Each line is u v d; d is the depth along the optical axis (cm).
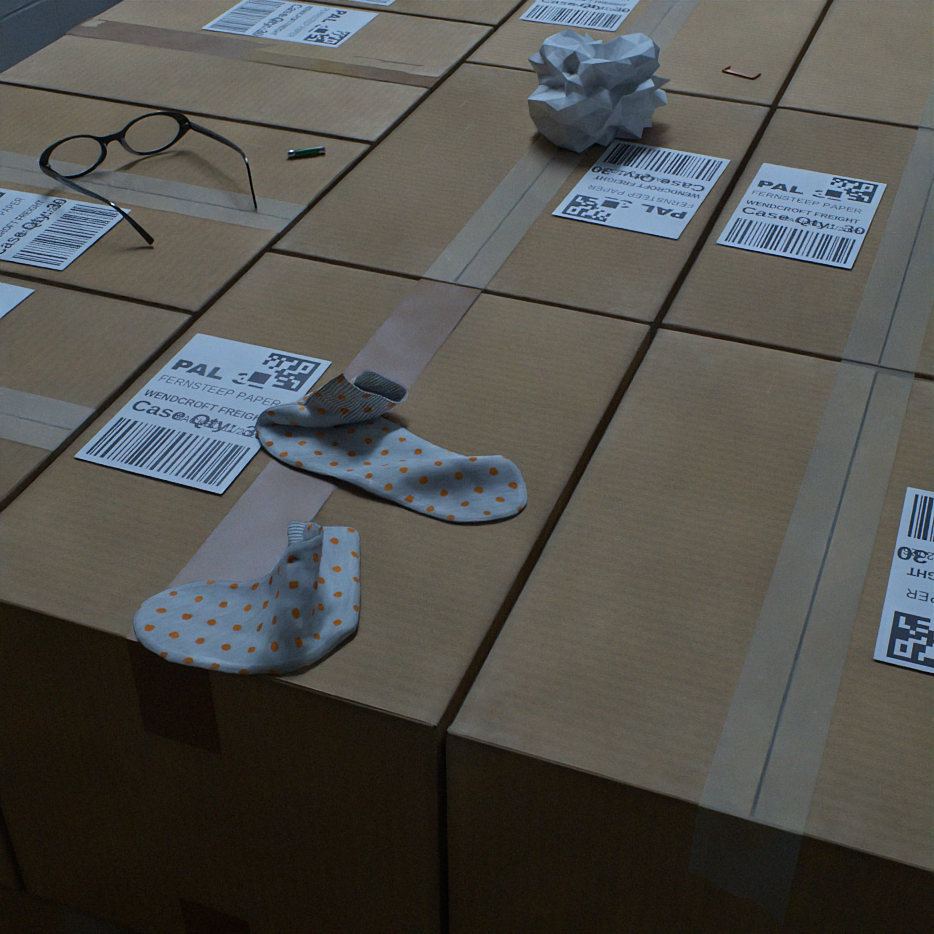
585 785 67.4
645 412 90.3
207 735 76.4
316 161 119.7
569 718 69.6
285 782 76.4
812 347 96.3
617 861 69.7
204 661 72.4
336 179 117.4
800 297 101.6
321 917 83.0
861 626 74.7
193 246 108.0
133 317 99.8
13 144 122.9
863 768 67.0
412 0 151.2
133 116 127.4
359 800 74.9
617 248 107.5
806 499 83.1
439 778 71.9
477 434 88.4
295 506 82.7
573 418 89.8
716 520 81.6
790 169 117.9
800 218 111.0
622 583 77.4
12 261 106.3
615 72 118.5
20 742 84.0
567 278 104.0
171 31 144.1
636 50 121.1
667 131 124.4
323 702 71.2
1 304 101.1
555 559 79.0
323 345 96.7
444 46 140.6
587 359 95.2
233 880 84.2
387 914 80.2
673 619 75.1
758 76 134.2
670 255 106.6
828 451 86.8
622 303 101.0
